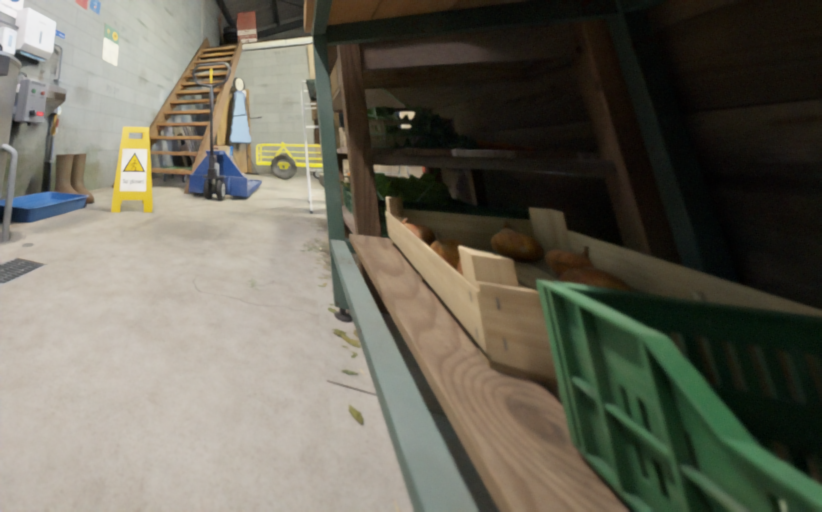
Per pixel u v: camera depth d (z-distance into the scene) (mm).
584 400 218
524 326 303
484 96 1332
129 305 837
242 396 538
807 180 495
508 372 306
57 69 2684
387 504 377
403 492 391
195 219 1876
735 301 358
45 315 778
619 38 707
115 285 956
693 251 598
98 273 1044
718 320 205
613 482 194
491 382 292
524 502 192
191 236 1510
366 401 533
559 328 229
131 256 1214
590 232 880
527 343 300
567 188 946
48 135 2540
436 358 325
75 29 2941
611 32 724
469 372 305
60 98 2207
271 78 6231
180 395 536
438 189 959
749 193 562
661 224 672
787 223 520
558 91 955
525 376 300
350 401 532
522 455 222
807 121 493
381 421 494
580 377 221
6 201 1393
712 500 152
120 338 692
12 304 828
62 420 482
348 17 893
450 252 537
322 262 1198
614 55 755
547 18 750
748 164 559
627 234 712
